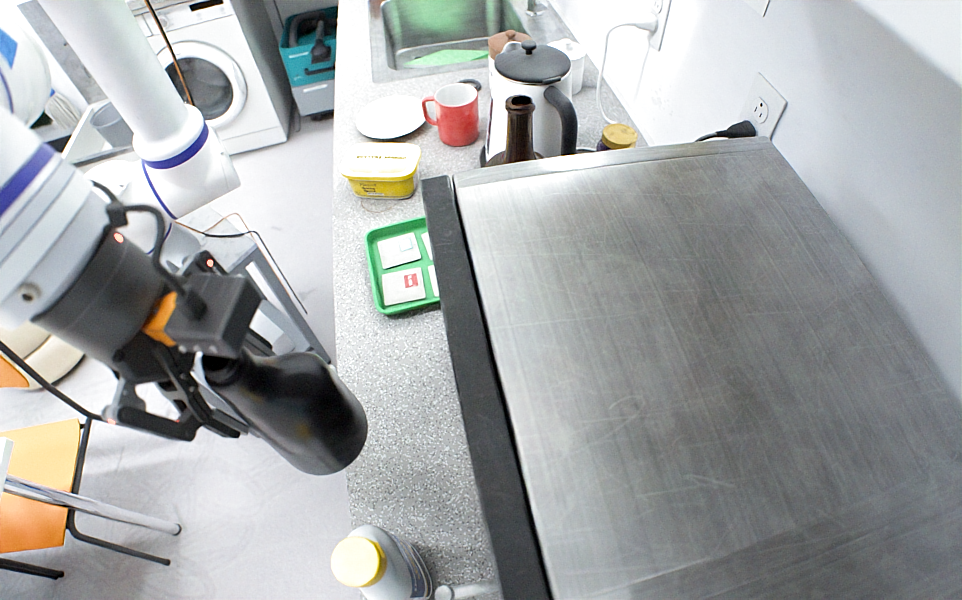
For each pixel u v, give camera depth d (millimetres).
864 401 317
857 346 341
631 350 345
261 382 310
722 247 394
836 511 278
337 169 881
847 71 421
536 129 718
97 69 654
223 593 1275
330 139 2347
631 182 435
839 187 474
